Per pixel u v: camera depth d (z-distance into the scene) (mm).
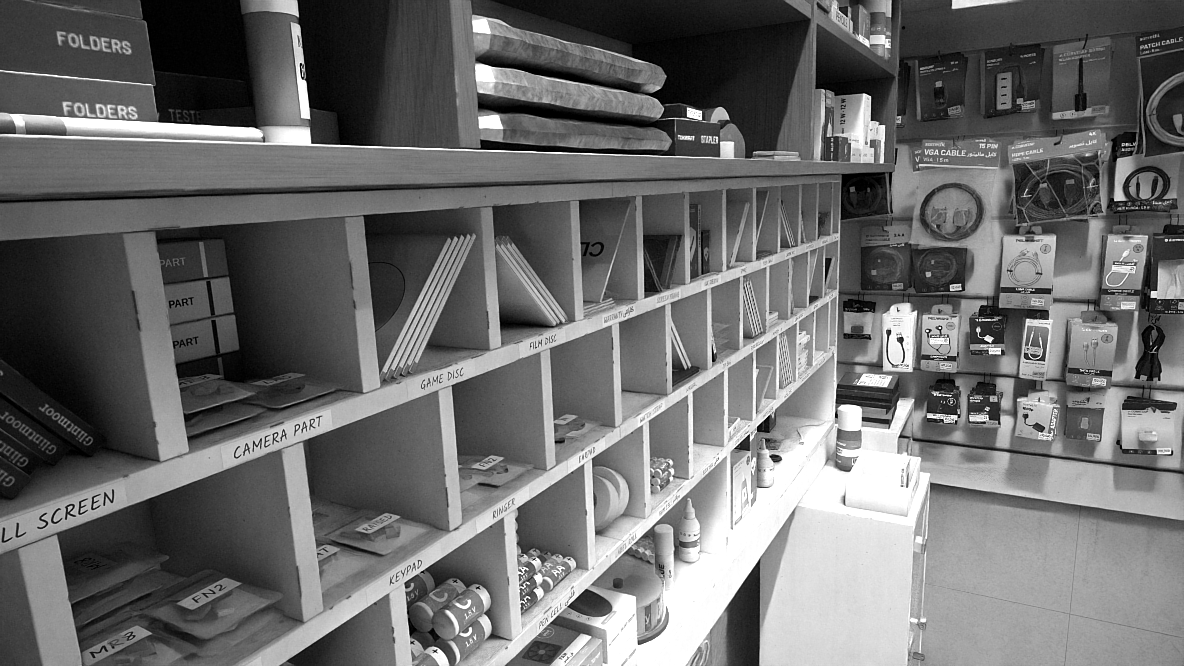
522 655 806
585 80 556
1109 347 1678
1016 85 1702
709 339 1037
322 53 428
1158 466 1786
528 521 805
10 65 258
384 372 514
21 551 325
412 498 591
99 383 391
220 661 427
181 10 482
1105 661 1953
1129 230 1610
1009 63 1696
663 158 607
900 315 1891
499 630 667
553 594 736
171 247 470
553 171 468
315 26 427
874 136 1520
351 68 419
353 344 487
